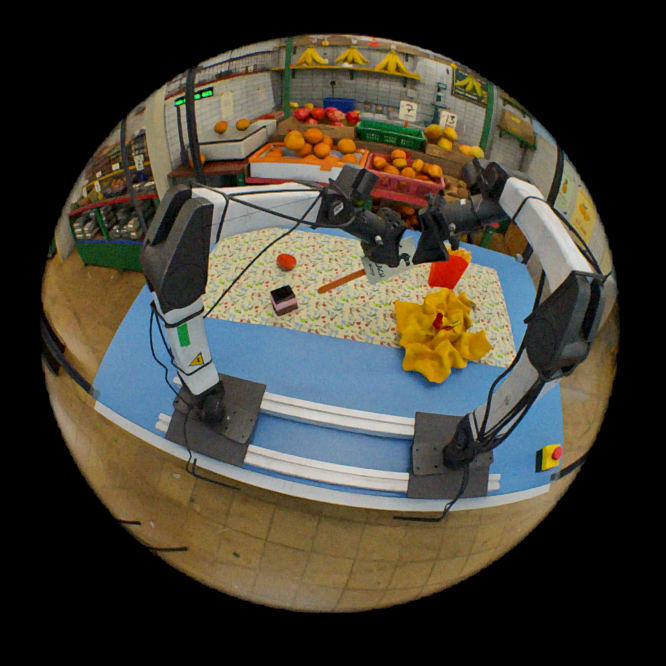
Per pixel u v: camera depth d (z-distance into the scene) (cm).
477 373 70.1
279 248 96.4
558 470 49.3
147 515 90.3
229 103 135.1
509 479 51.5
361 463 56.5
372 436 60.3
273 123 125.5
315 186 37.8
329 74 174.9
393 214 51.0
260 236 100.5
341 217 43.9
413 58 137.3
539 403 63.7
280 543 94.7
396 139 111.3
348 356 72.5
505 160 197.4
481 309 83.7
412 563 87.1
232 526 97.4
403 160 106.7
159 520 90.7
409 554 90.8
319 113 114.0
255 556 88.8
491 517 97.5
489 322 80.7
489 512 99.7
